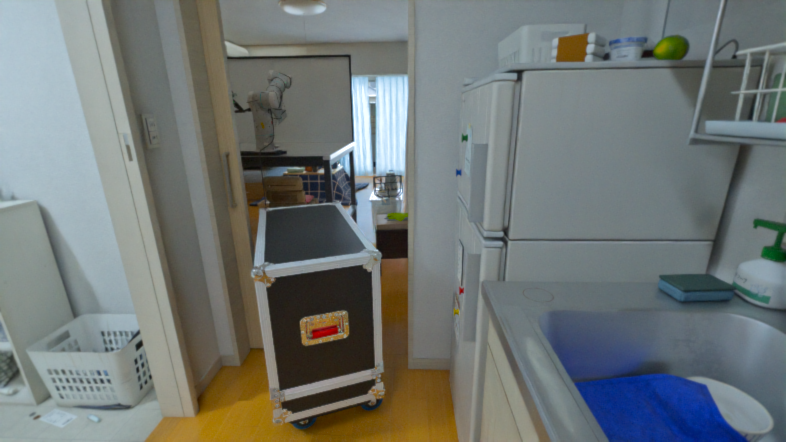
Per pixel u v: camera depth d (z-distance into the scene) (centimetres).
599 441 38.9
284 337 116.4
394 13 440.9
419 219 149.9
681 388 60.1
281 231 143.4
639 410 61.1
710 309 64.2
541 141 78.7
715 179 79.5
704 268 85.8
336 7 412.8
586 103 75.9
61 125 144.5
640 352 66.2
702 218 82.2
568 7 124.5
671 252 85.0
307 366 122.2
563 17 125.5
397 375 167.6
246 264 172.2
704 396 57.5
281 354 117.7
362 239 132.4
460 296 123.8
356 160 684.0
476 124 94.7
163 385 141.5
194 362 154.1
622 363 66.9
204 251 158.6
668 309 64.4
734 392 60.5
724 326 63.8
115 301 168.3
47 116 143.6
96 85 108.2
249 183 507.6
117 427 141.6
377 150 672.5
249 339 185.1
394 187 367.8
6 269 140.9
